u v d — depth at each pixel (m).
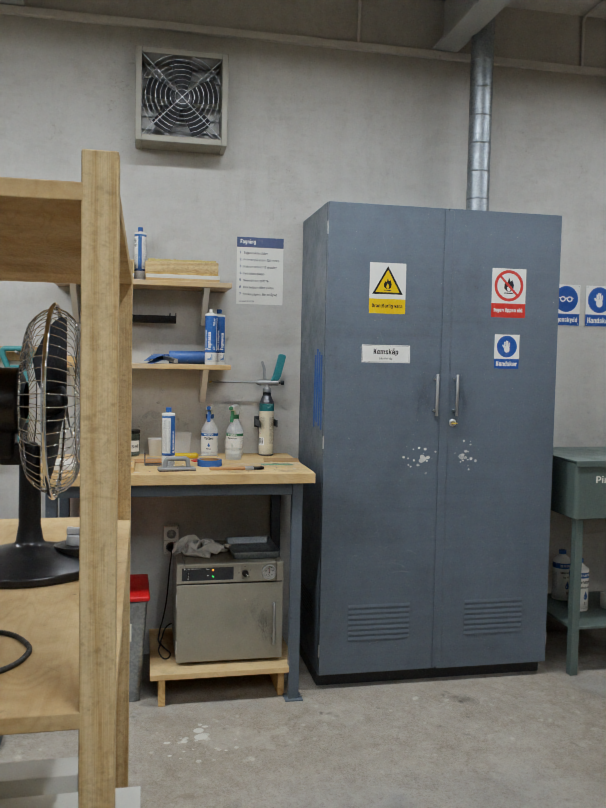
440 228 3.088
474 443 3.171
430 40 3.546
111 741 0.743
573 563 3.279
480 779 2.469
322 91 3.459
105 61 3.265
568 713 2.945
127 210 3.319
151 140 3.179
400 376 3.090
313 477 2.936
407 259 3.068
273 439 3.423
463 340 3.135
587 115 3.726
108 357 0.721
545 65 3.640
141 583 3.081
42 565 1.150
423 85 3.552
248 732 2.745
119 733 1.610
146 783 2.406
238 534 3.499
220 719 2.838
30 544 1.197
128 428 1.577
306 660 3.333
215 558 3.073
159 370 3.385
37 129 3.226
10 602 1.050
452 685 3.176
